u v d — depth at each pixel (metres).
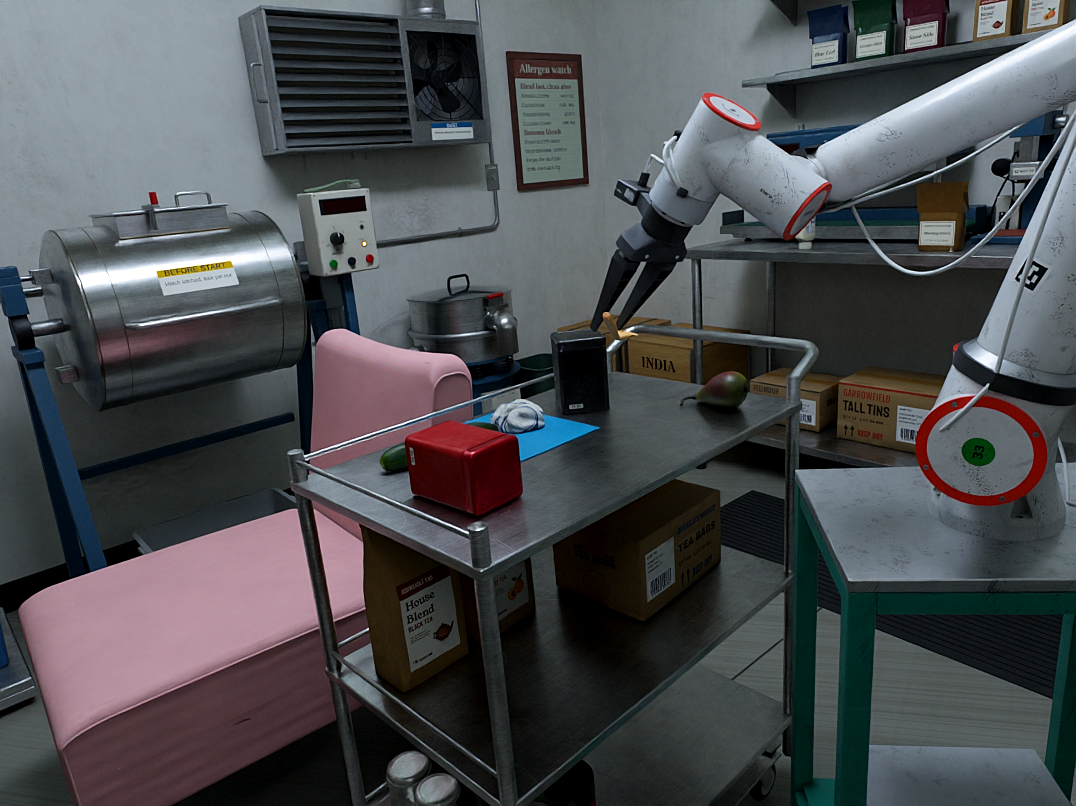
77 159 2.412
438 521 0.875
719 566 1.422
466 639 1.211
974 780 1.126
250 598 1.486
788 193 0.870
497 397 3.035
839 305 3.154
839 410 2.797
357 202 2.282
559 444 1.180
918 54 2.481
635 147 3.737
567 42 3.643
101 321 1.932
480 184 3.443
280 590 1.509
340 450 1.777
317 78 2.680
